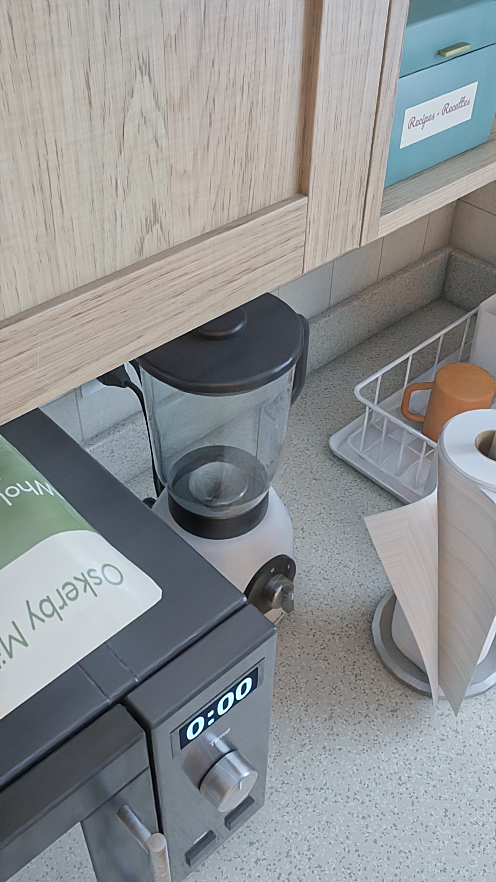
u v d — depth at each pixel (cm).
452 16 59.5
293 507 104.4
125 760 50.6
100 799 51.0
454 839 75.0
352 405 119.1
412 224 125.0
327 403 119.3
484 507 67.8
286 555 84.9
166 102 43.7
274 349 67.8
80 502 64.2
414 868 73.2
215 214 50.6
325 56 48.8
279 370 66.4
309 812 76.6
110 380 92.8
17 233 41.6
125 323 49.0
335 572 97.0
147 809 57.0
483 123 69.8
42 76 38.1
